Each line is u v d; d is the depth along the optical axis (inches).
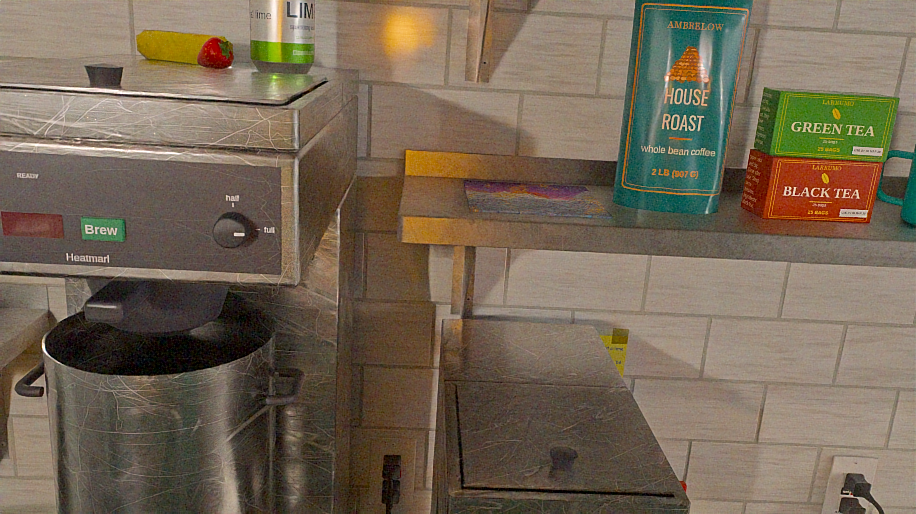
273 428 30.52
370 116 42.63
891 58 42.75
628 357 47.17
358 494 49.20
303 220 23.13
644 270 45.66
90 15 40.63
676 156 37.40
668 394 47.97
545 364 37.78
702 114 37.00
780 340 47.22
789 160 37.37
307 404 35.94
